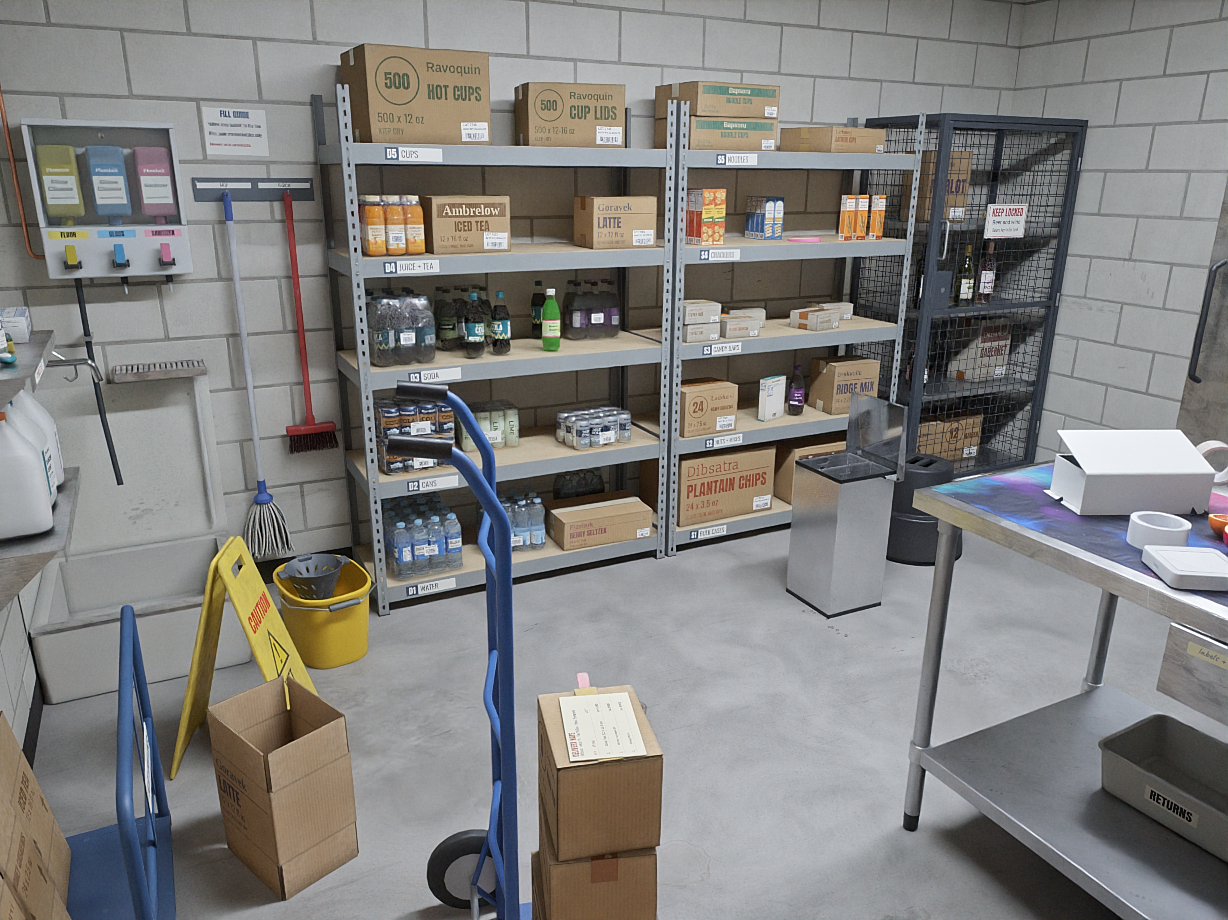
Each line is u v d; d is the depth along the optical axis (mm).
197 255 3161
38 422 2309
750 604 3458
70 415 3114
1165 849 1863
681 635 3222
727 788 2422
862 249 3894
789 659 3068
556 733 1642
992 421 5057
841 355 4291
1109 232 4299
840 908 2029
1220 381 3163
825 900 2051
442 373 3192
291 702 2233
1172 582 1545
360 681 2917
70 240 2850
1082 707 2359
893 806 2358
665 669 3001
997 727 2271
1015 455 4949
